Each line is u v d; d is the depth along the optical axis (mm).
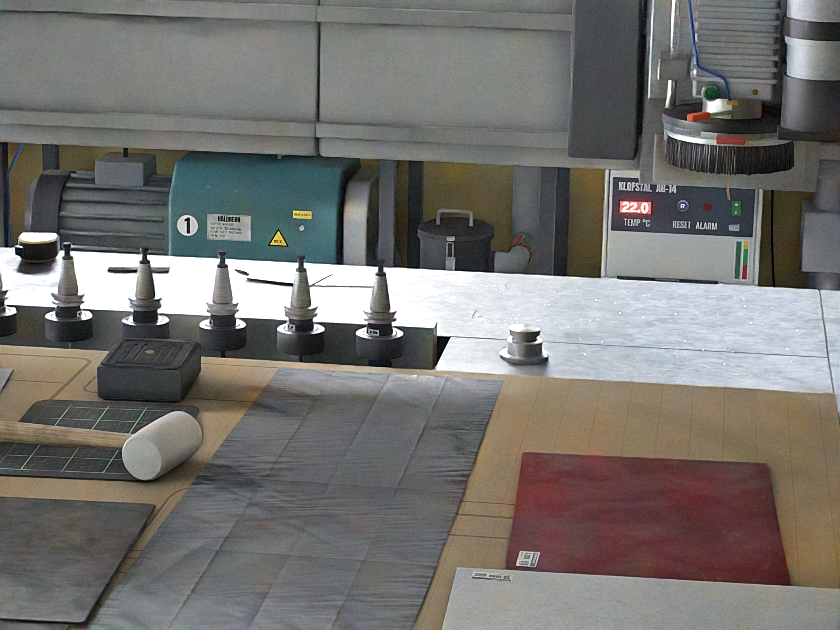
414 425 2787
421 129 3248
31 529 2387
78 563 2293
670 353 3190
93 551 2327
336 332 3238
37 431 2637
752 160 2956
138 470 2550
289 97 3284
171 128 3302
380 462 2644
